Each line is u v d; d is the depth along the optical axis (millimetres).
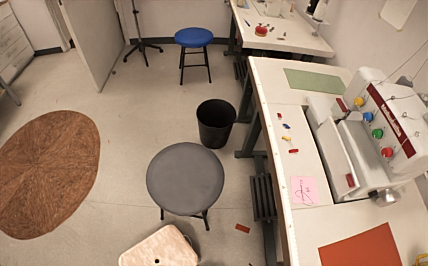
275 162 505
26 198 1043
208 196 740
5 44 1599
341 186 418
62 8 1020
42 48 2142
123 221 1055
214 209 1140
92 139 1394
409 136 261
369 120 356
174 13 1990
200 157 844
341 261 343
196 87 1805
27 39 1946
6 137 1346
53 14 1822
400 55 544
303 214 418
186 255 806
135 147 1381
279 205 449
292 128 579
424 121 283
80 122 1492
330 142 478
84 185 1164
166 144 1411
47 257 846
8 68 1712
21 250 831
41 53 2199
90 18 1384
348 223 399
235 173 1295
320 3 830
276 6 1112
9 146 1285
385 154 300
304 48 926
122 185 1197
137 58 2096
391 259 328
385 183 362
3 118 1484
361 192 388
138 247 811
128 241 985
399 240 355
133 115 1568
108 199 1130
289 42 943
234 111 1263
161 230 871
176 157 838
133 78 1867
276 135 560
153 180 768
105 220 1045
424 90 456
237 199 1184
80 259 880
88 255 902
